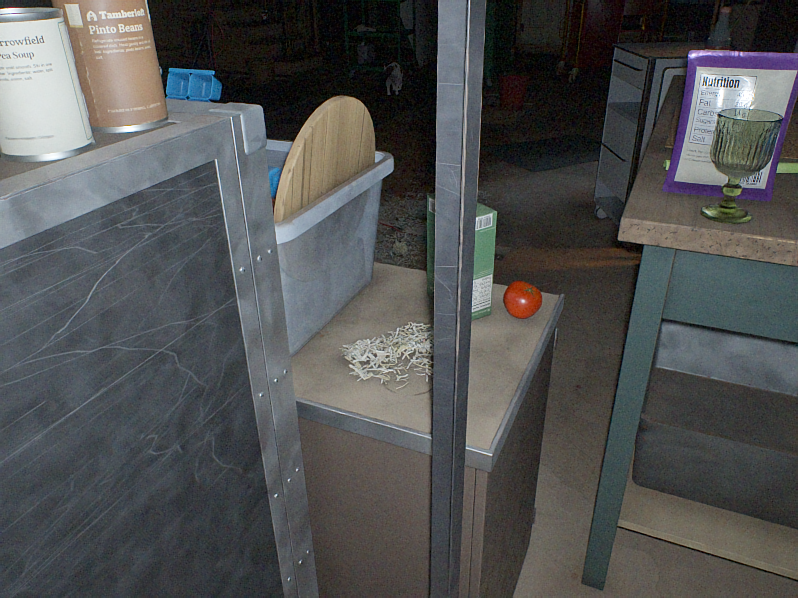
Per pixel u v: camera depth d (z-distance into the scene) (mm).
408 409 851
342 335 1018
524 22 8248
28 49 444
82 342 483
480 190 3812
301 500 872
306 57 7663
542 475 1744
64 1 503
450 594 694
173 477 612
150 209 522
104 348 504
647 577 1456
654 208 1026
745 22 5724
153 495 591
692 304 1059
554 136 4912
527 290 1033
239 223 631
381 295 1135
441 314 567
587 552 1392
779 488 1263
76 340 478
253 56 7570
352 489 913
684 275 1042
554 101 6047
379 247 3062
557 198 3686
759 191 1041
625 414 1195
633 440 1214
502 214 3473
